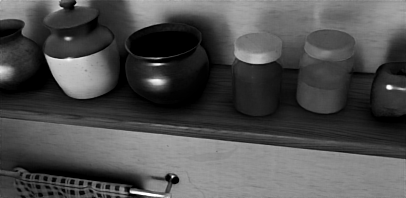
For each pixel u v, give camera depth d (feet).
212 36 2.207
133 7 2.202
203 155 2.876
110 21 2.299
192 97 2.024
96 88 2.030
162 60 1.751
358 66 2.121
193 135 1.837
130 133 2.903
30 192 3.369
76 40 1.889
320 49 1.642
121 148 3.041
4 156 3.492
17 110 2.026
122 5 2.210
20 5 2.373
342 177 2.696
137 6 2.192
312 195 2.888
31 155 3.385
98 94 2.069
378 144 1.633
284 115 1.844
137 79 1.820
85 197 3.176
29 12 2.391
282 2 1.985
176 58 1.766
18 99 2.116
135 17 2.242
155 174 3.157
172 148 2.904
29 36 2.516
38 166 3.472
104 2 2.224
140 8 2.196
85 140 3.079
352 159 2.567
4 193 3.930
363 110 1.838
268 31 2.108
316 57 1.673
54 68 1.947
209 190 3.132
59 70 1.935
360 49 2.054
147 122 1.865
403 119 1.762
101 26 2.035
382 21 1.932
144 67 1.792
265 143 1.764
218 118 1.857
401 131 1.693
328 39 1.692
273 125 1.785
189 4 2.111
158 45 2.154
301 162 2.692
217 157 2.855
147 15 2.215
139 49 2.087
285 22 2.052
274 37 1.747
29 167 3.516
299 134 1.720
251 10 2.052
